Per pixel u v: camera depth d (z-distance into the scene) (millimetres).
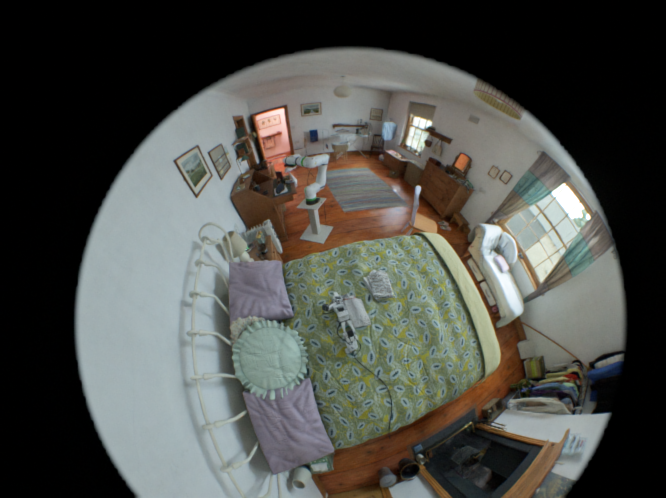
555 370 1028
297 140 2445
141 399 175
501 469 669
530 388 1217
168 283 436
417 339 1044
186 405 398
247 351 756
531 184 619
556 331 1081
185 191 432
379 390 939
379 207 2455
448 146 1504
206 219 753
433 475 1070
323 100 1288
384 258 1204
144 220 192
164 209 307
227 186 1026
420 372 992
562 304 913
